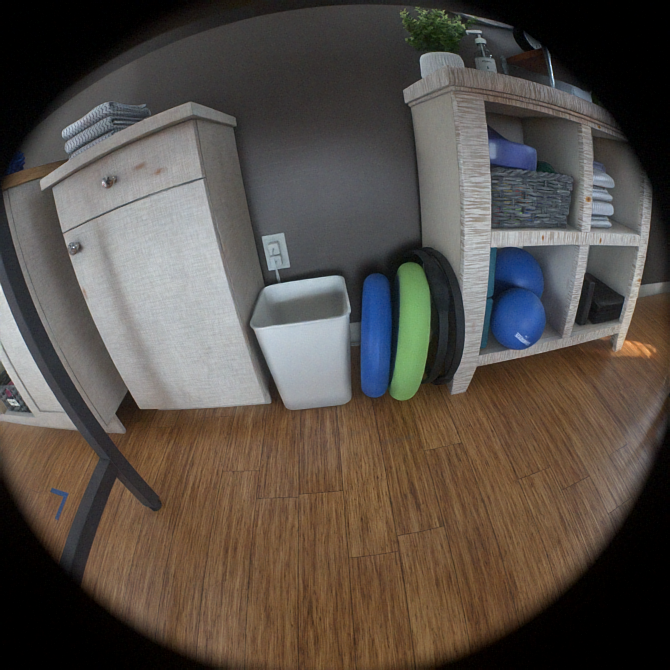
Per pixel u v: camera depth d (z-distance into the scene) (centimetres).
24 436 82.2
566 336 76.2
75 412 43.2
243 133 77.7
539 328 67.2
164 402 83.0
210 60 63.6
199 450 78.9
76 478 67.9
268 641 34.7
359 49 64.5
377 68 67.9
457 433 72.8
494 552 44.0
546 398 74.6
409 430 76.8
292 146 80.8
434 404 82.8
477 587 38.6
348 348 78.4
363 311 73.1
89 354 74.1
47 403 71.4
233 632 36.1
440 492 59.8
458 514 54.1
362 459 71.6
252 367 76.9
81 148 50.2
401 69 67.8
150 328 70.3
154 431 86.0
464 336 69.2
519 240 61.6
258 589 45.2
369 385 75.2
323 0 17.8
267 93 71.6
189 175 53.1
